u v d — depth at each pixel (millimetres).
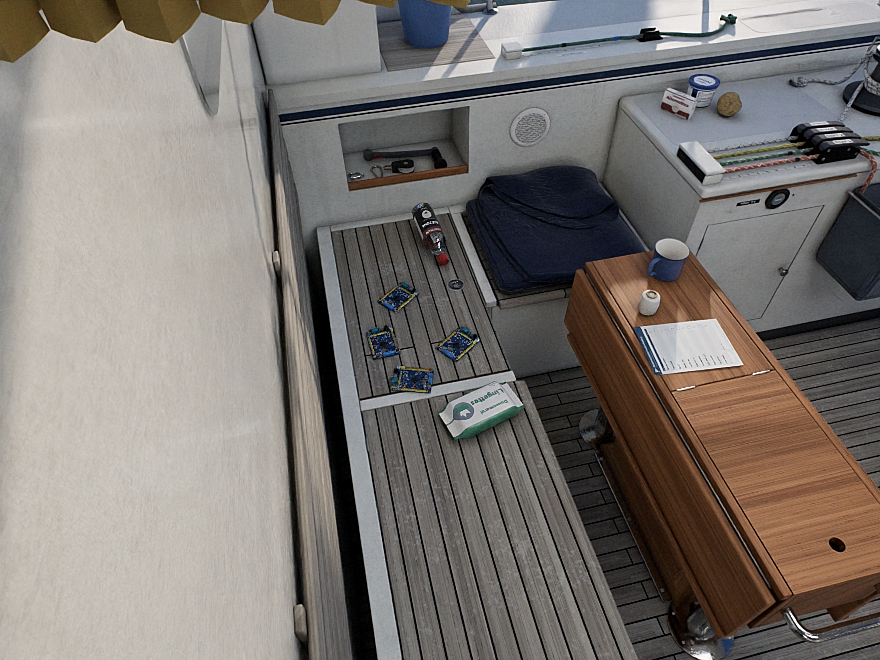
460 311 1875
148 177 485
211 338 593
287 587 741
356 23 1785
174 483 415
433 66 1921
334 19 1763
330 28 1779
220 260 704
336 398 2215
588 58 1929
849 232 1853
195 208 627
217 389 579
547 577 1321
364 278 1990
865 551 1073
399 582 1323
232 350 678
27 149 296
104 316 351
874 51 1892
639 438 1415
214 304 632
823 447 1217
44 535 251
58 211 317
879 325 2381
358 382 1699
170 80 622
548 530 1393
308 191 2066
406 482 1485
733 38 2000
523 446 1545
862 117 1923
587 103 2056
